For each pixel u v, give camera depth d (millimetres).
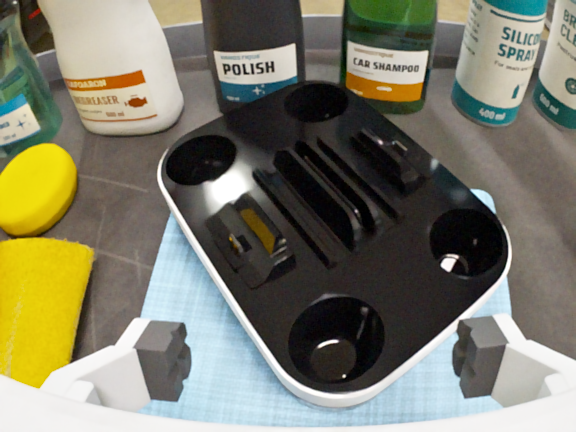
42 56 377
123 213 284
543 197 269
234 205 208
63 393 76
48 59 382
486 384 94
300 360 190
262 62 287
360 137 228
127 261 261
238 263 196
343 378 195
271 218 212
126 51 262
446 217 211
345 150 236
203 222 213
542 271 236
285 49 282
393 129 245
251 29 264
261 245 194
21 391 64
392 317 177
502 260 189
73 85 288
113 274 256
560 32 251
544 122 316
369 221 198
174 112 324
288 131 248
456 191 215
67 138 339
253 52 279
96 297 246
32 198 265
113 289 249
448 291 182
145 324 109
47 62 385
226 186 226
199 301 240
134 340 101
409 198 214
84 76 278
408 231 202
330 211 200
